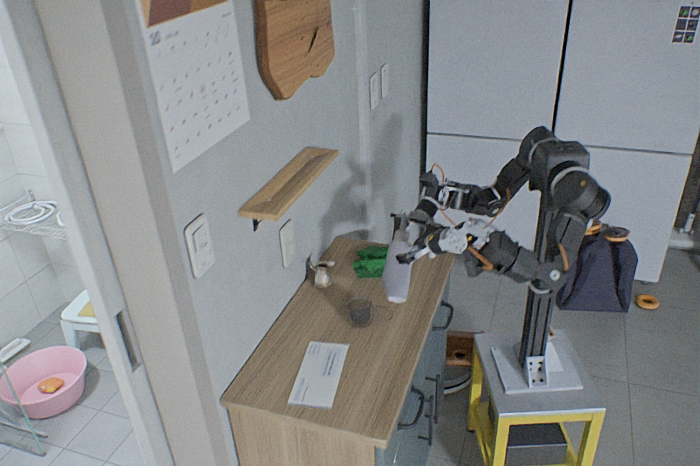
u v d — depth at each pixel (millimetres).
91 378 2585
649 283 3021
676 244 3253
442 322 1899
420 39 2777
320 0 1527
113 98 948
